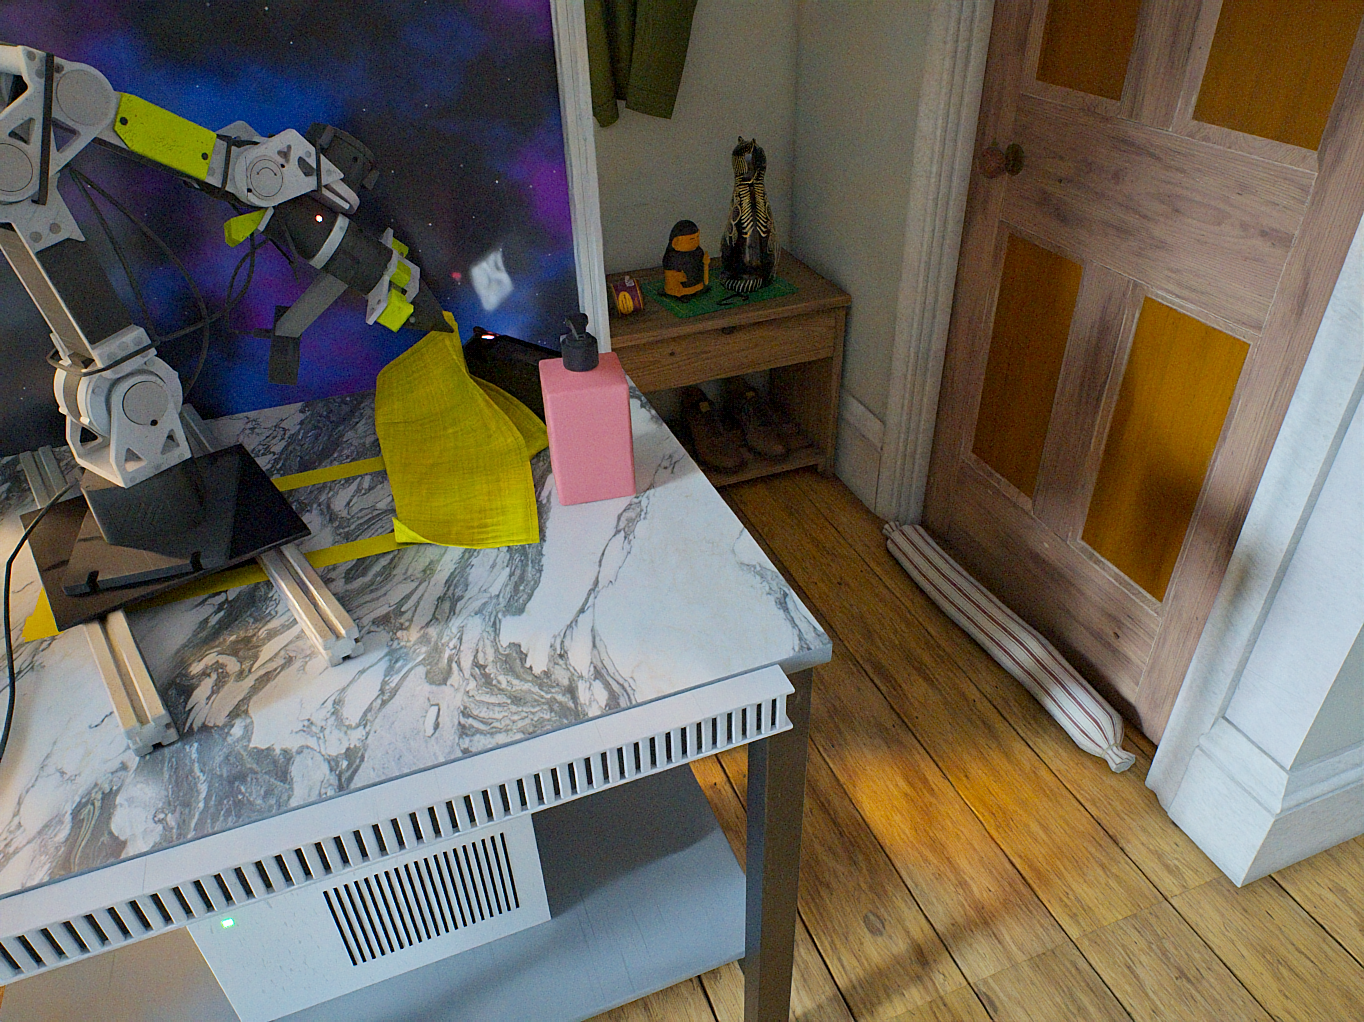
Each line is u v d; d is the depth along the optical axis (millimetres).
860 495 2212
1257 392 1238
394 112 999
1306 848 1375
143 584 782
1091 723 1544
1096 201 1426
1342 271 1027
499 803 664
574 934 1083
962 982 1258
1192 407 1357
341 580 838
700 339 1965
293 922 942
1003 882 1379
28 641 782
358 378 1137
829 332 2073
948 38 1559
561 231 1133
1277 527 1169
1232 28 1168
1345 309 1036
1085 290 1490
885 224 1894
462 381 1029
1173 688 1503
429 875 979
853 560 2026
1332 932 1301
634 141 2052
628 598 806
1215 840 1383
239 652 763
